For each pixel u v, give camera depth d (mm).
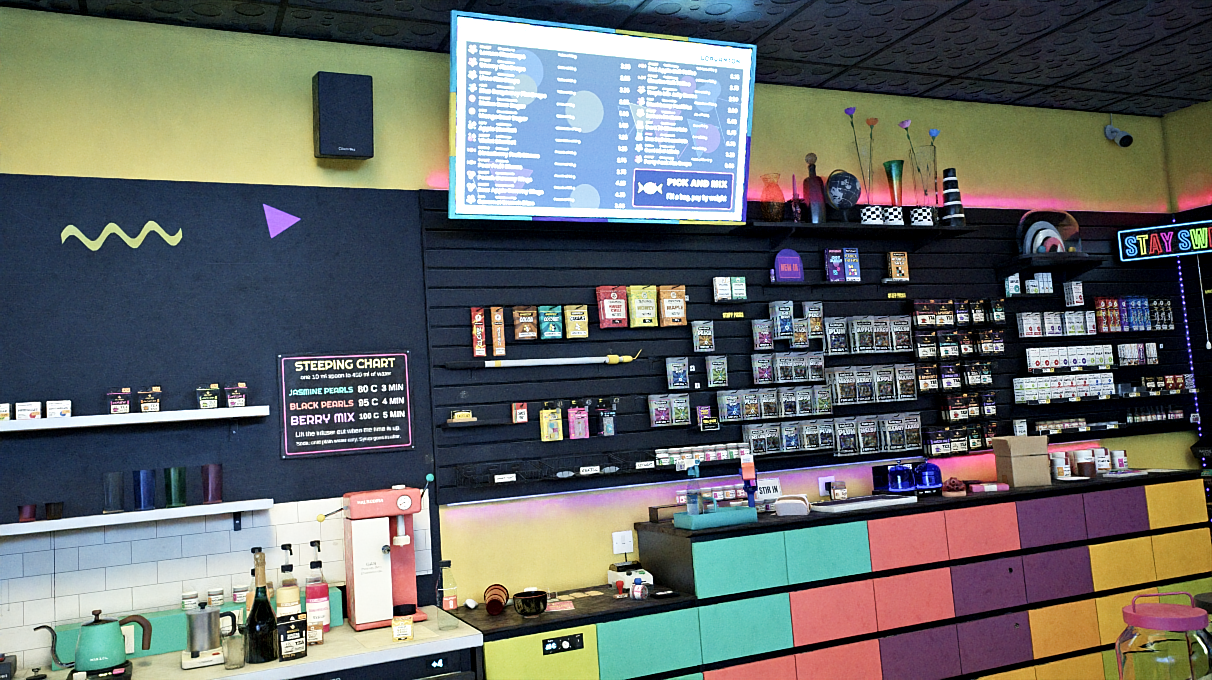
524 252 3905
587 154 3662
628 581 3725
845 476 4460
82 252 3278
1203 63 4751
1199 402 5432
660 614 3469
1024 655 4139
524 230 3932
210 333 3412
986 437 4738
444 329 3736
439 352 3719
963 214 4696
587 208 3696
